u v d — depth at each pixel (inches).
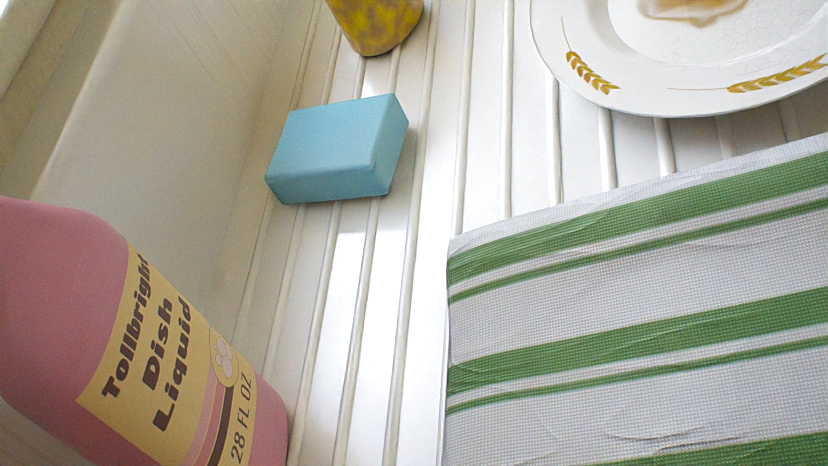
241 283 21.67
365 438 16.74
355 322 18.59
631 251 15.46
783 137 15.99
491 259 16.89
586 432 14.03
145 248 20.02
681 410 13.45
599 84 18.03
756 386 13.08
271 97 26.46
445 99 21.93
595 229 15.95
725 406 13.13
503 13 22.83
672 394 13.70
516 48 21.68
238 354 16.72
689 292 14.63
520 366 15.46
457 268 17.29
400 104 22.80
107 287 13.01
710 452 12.78
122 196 19.55
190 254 21.67
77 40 21.29
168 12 22.58
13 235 11.96
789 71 15.70
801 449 12.14
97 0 22.30
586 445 13.87
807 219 14.14
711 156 16.58
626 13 19.83
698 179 15.50
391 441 16.25
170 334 14.29
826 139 14.70
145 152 20.63
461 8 24.04
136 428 13.23
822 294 13.42
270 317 20.32
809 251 13.94
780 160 14.84
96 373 12.45
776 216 14.40
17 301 11.68
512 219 17.53
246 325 20.59
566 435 14.17
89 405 12.47
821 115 15.85
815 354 12.93
